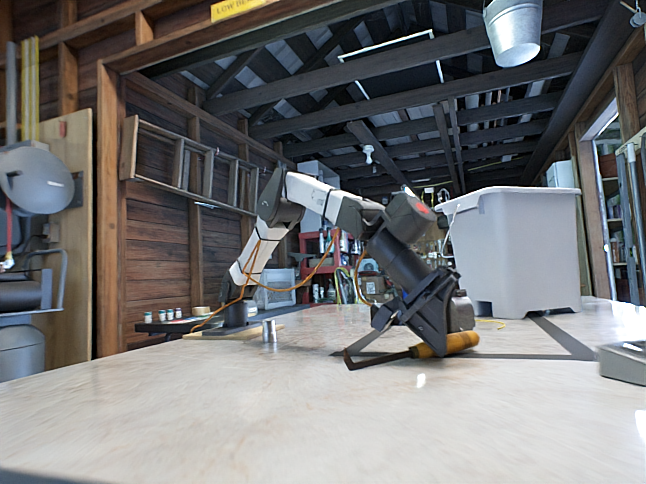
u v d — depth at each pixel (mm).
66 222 2055
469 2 2893
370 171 4977
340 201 662
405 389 423
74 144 2072
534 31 1771
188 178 2743
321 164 4258
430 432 305
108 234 2006
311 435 313
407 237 577
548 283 967
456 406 360
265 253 886
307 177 776
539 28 1793
